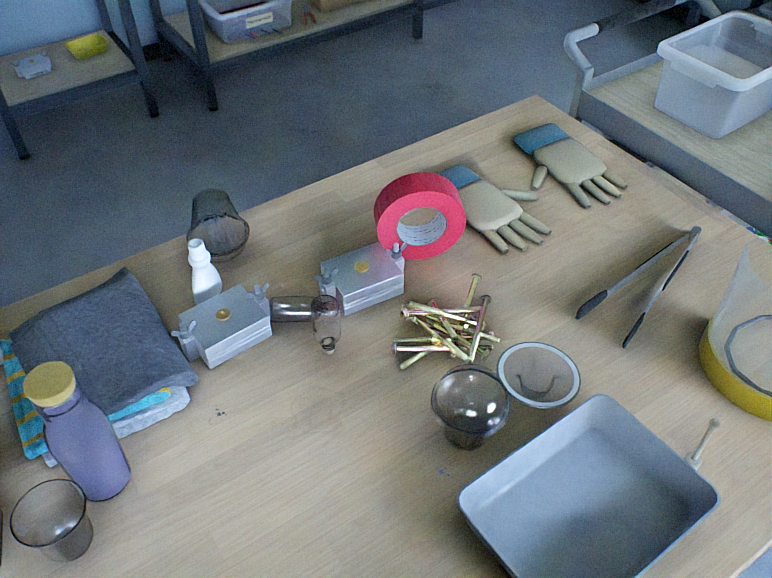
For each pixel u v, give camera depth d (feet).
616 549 2.654
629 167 4.350
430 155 4.443
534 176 4.232
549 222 3.989
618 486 2.835
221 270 3.725
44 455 2.919
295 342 3.380
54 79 9.360
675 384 3.202
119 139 9.727
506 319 3.479
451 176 4.182
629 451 2.937
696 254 3.802
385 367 3.274
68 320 3.274
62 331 3.227
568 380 3.082
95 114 10.170
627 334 3.410
